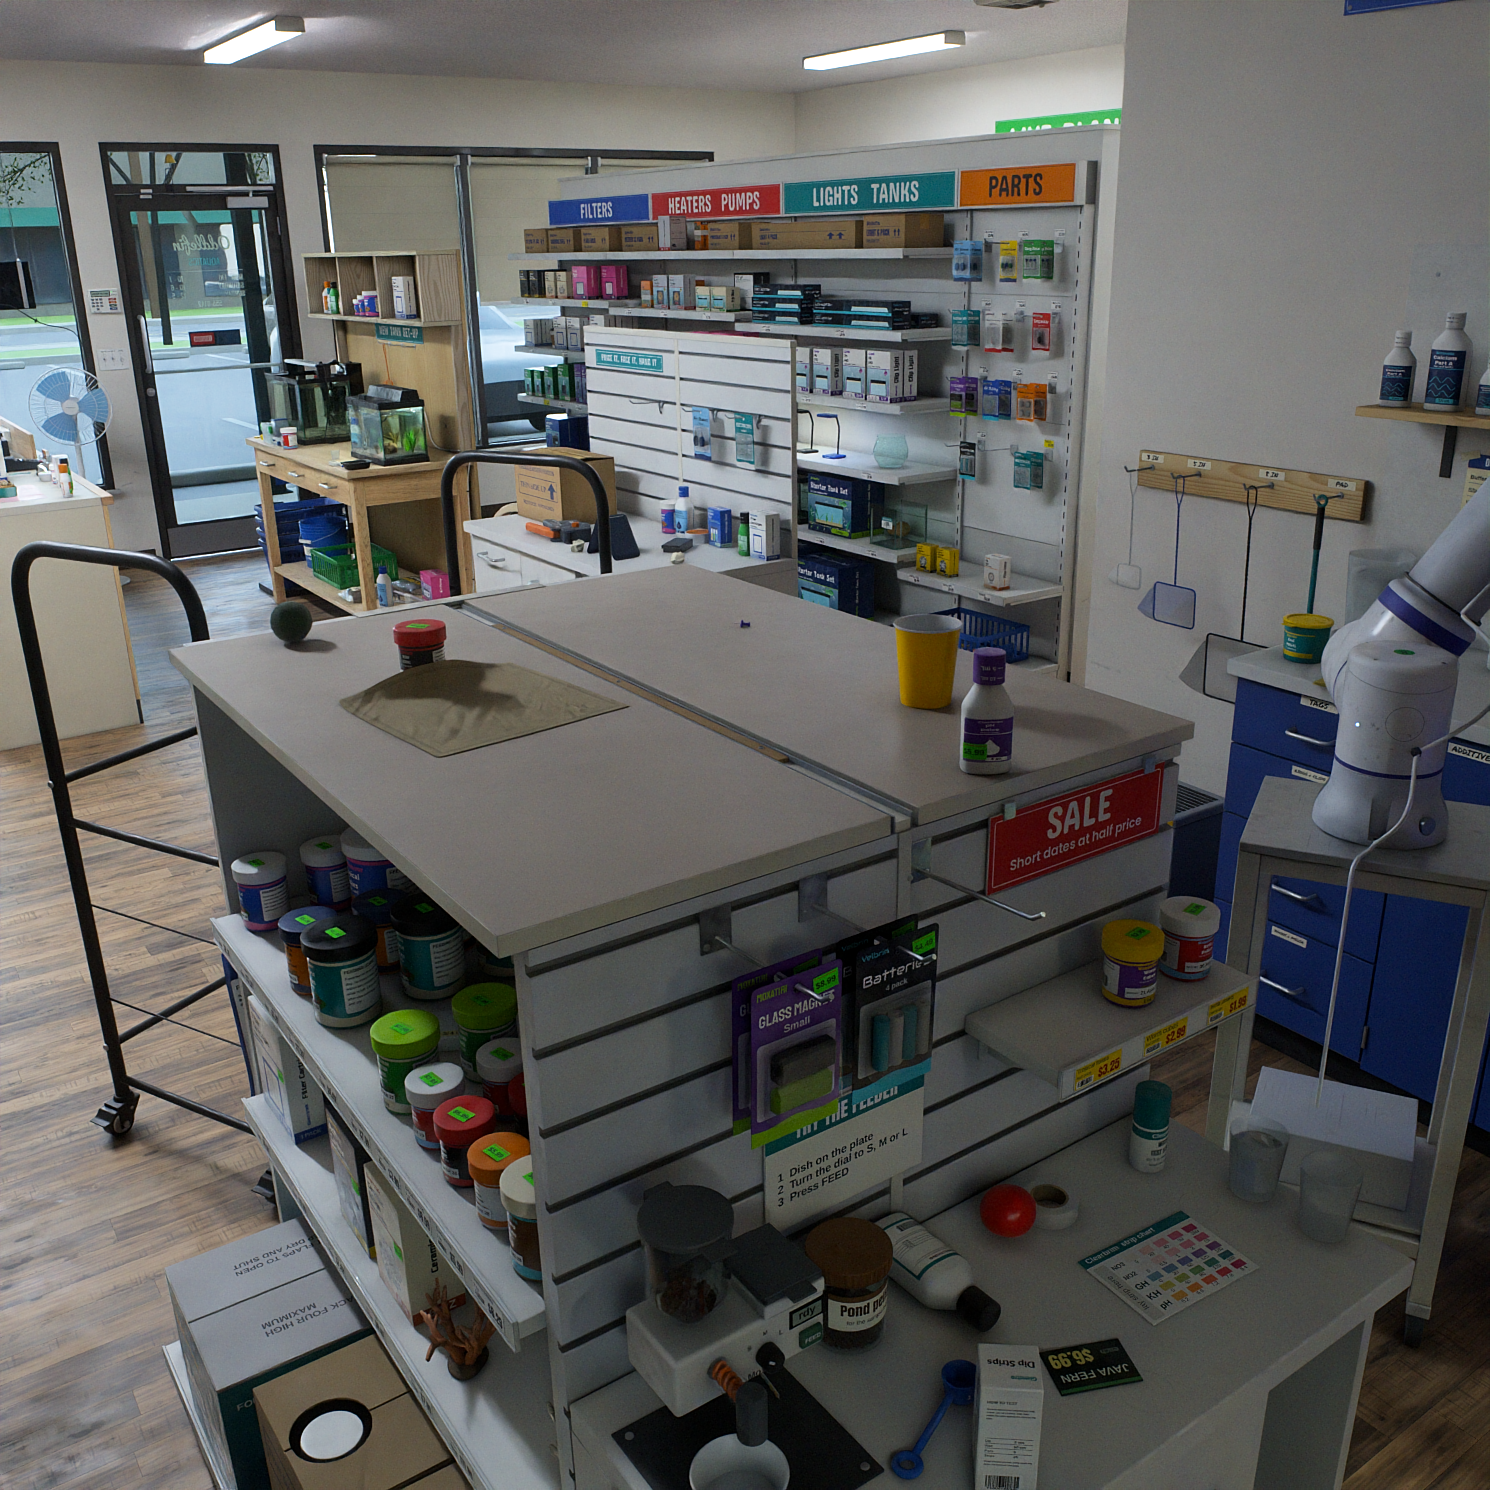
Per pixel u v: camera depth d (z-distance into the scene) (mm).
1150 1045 1392
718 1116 1260
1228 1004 1456
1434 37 2763
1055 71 7969
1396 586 2209
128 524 8133
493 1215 1344
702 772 1394
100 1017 2831
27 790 4816
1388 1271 1384
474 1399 1541
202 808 4631
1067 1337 1311
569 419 7953
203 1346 1810
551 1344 1250
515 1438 1489
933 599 6079
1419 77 2805
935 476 5708
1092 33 7174
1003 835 1373
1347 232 3007
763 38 7187
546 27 6671
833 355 5837
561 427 7939
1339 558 3195
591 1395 1256
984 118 8485
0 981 3542
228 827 1983
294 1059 1950
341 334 7152
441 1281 1651
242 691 1680
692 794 1339
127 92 7509
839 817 1279
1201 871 3494
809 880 1241
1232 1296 1357
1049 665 5514
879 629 1892
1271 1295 1357
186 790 4789
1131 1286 1371
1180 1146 1585
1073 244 5031
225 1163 2818
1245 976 1484
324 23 6373
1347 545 3171
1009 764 1375
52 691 5258
